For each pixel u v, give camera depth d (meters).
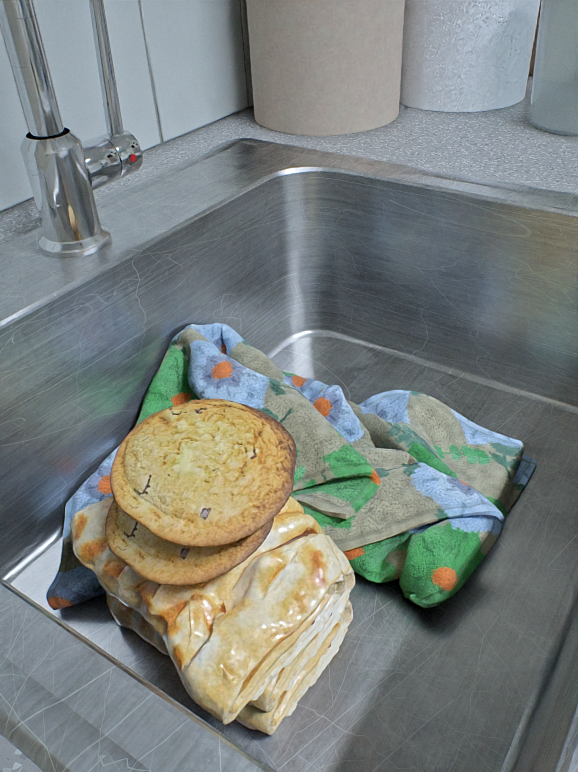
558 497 0.517
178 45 0.680
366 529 0.452
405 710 0.391
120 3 0.607
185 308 0.564
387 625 0.435
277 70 0.684
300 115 0.699
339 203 0.634
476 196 0.559
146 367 0.543
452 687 0.400
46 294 0.451
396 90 0.723
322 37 0.649
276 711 0.387
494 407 0.606
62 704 0.224
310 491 0.479
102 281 0.482
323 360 0.675
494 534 0.450
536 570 0.464
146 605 0.352
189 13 0.679
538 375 0.603
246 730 0.385
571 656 0.322
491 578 0.461
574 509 0.507
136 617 0.423
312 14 0.638
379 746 0.375
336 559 0.368
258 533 0.343
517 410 0.601
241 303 0.627
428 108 0.764
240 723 0.389
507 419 0.592
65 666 0.235
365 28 0.652
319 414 0.497
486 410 0.603
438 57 0.728
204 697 0.325
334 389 0.529
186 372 0.555
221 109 0.763
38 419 0.466
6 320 0.428
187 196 0.580
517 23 0.710
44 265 0.485
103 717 0.220
